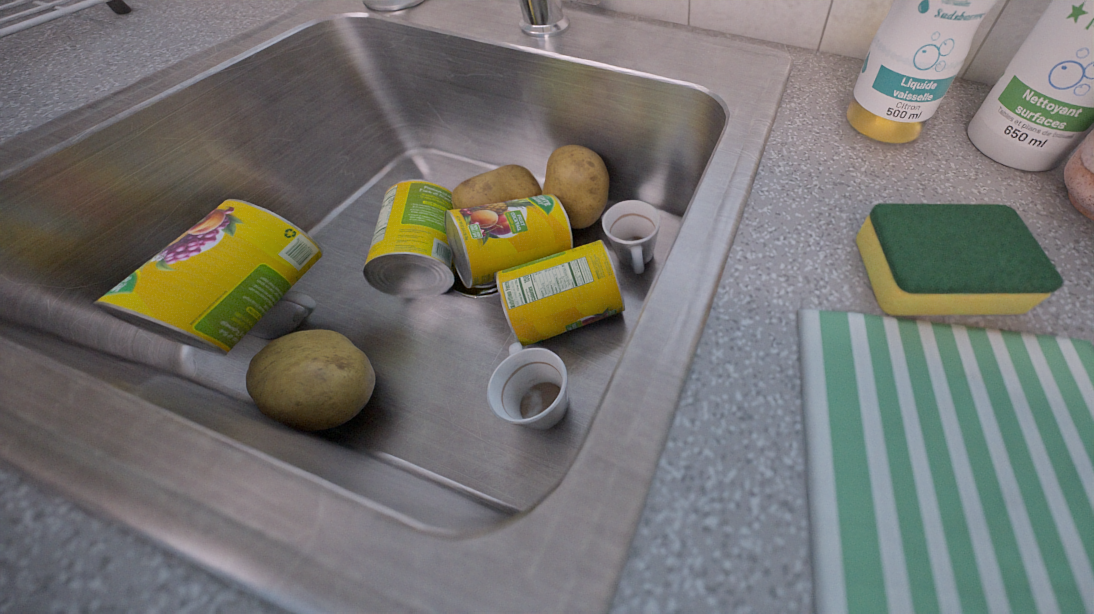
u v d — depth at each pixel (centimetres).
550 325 37.4
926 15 27.6
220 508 17.6
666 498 18.7
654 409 20.7
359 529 17.4
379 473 27.3
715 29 46.9
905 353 23.0
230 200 33.5
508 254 39.1
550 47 42.2
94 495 17.6
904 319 24.3
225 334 31.1
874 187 31.8
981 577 17.1
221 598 16.1
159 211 36.4
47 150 30.4
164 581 16.3
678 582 17.0
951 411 21.1
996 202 31.4
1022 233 25.1
